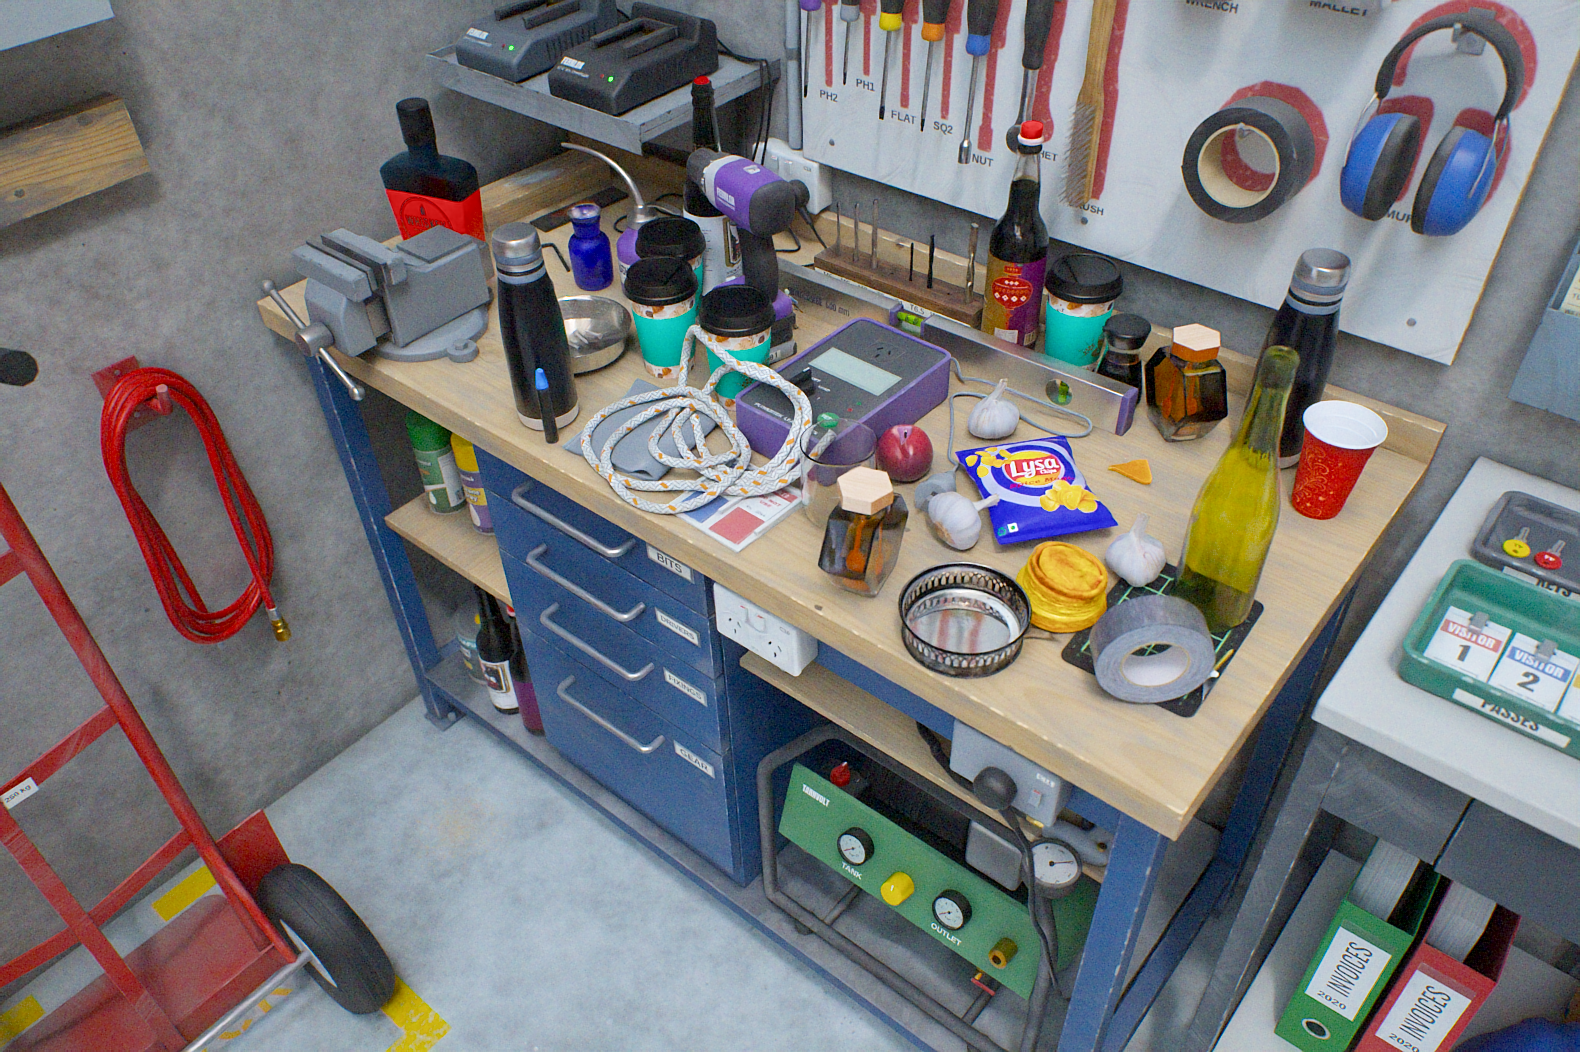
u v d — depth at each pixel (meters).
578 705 1.726
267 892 1.742
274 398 1.808
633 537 1.432
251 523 1.805
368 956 1.713
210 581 1.856
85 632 1.417
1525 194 1.158
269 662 2.012
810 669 1.499
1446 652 1.099
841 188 1.709
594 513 1.462
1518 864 1.044
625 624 1.569
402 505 2.094
